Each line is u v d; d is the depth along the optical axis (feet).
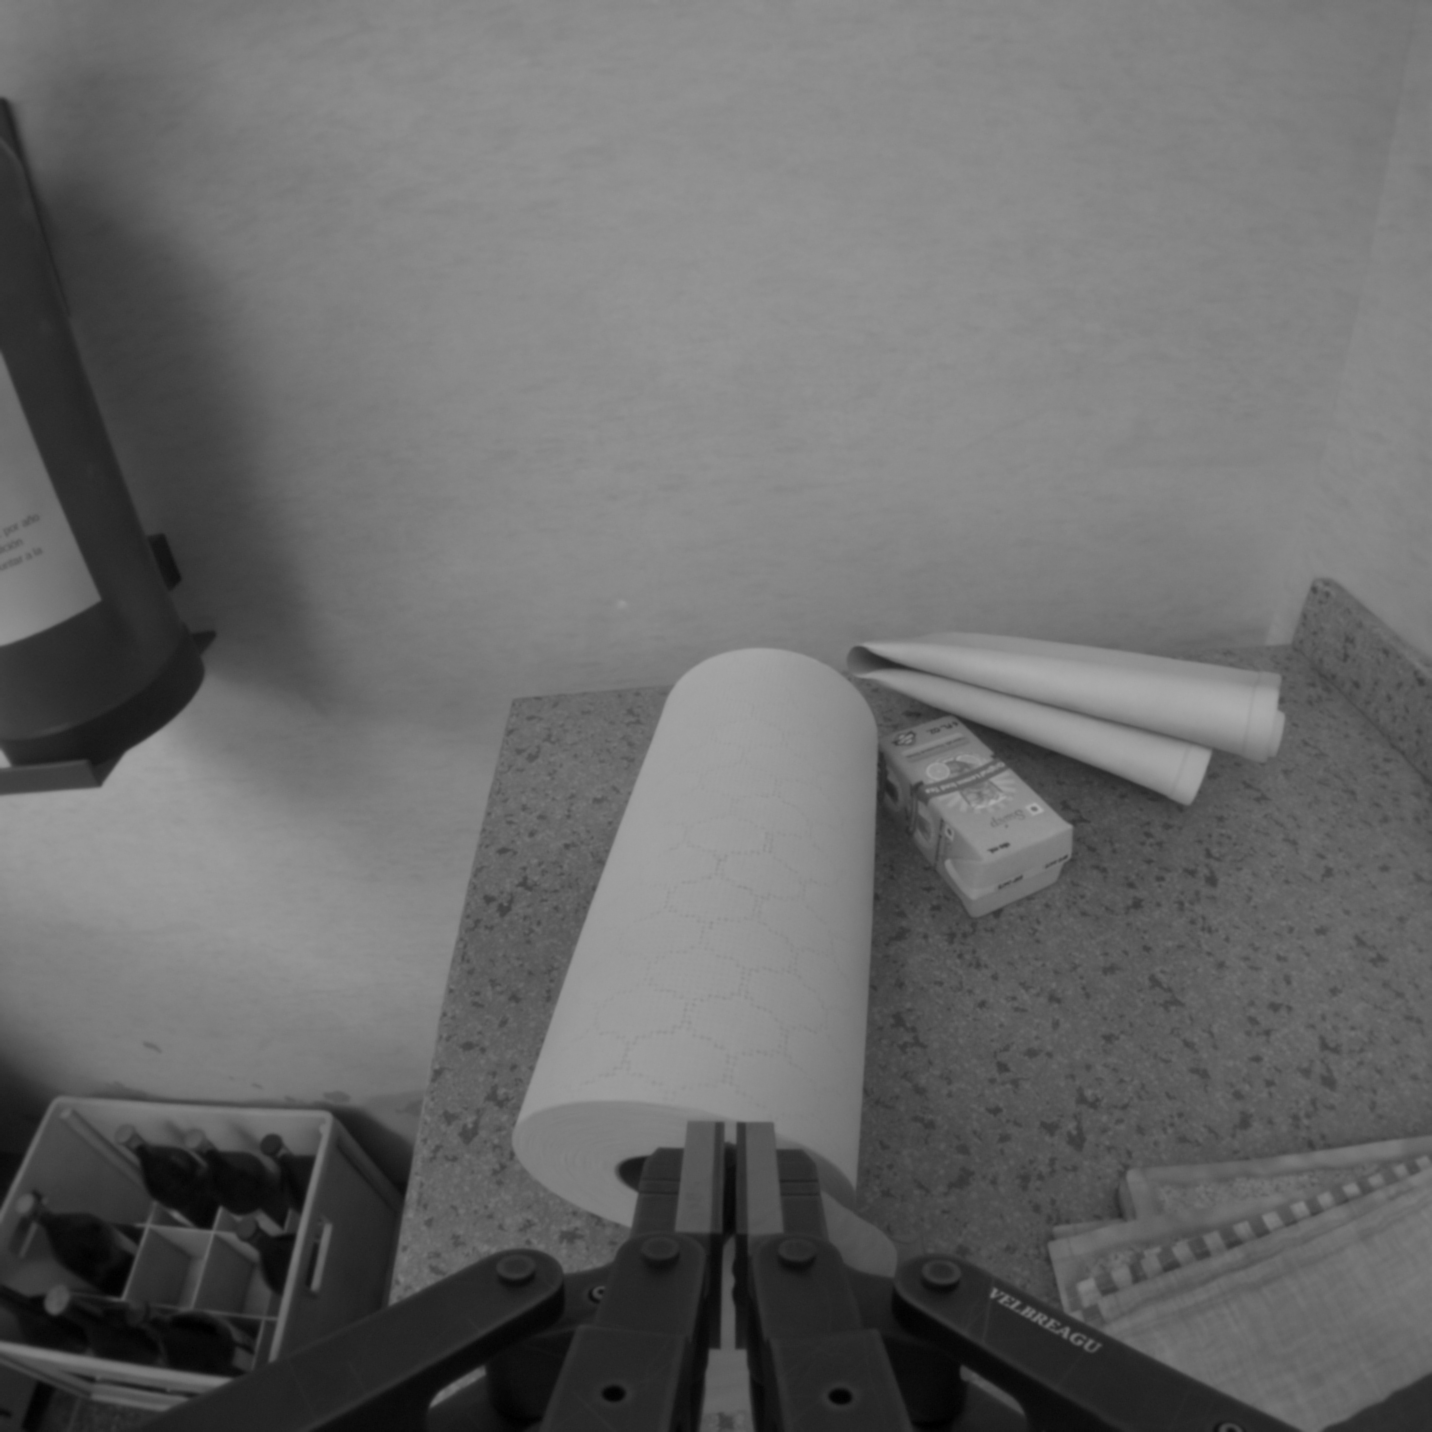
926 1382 0.285
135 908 2.450
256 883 2.400
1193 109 1.296
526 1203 0.951
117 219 1.278
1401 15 1.146
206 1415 0.204
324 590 1.831
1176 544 1.900
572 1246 0.905
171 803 2.185
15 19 1.019
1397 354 1.443
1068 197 1.412
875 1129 1.017
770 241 1.456
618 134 1.316
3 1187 3.513
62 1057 3.032
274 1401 0.217
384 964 2.663
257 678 1.958
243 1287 3.184
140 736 1.478
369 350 1.516
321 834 2.290
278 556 1.767
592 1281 0.325
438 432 1.636
